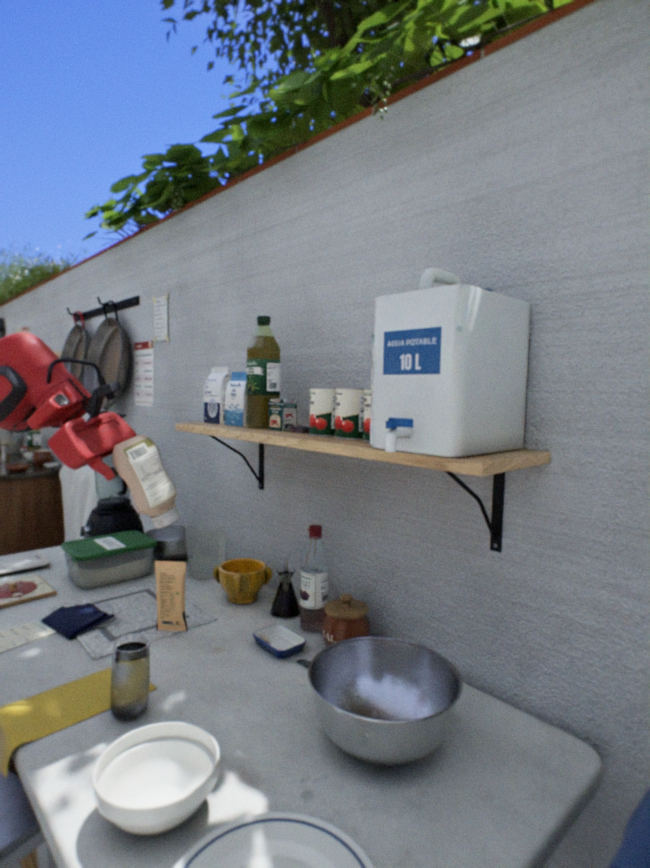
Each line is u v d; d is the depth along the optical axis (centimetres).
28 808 88.0
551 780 79.3
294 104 129.9
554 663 94.0
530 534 96.4
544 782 78.8
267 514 158.6
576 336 88.8
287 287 146.8
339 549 135.3
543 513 94.4
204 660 112.9
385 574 123.7
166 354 205.2
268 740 87.4
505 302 86.6
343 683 96.1
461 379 79.7
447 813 72.7
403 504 118.7
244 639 122.8
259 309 157.3
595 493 87.5
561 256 90.1
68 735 87.5
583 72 86.0
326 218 133.7
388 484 121.9
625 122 81.7
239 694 100.5
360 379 127.2
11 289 395.9
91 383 251.9
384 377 89.7
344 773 80.1
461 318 78.9
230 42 238.6
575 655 91.1
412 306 84.6
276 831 67.1
